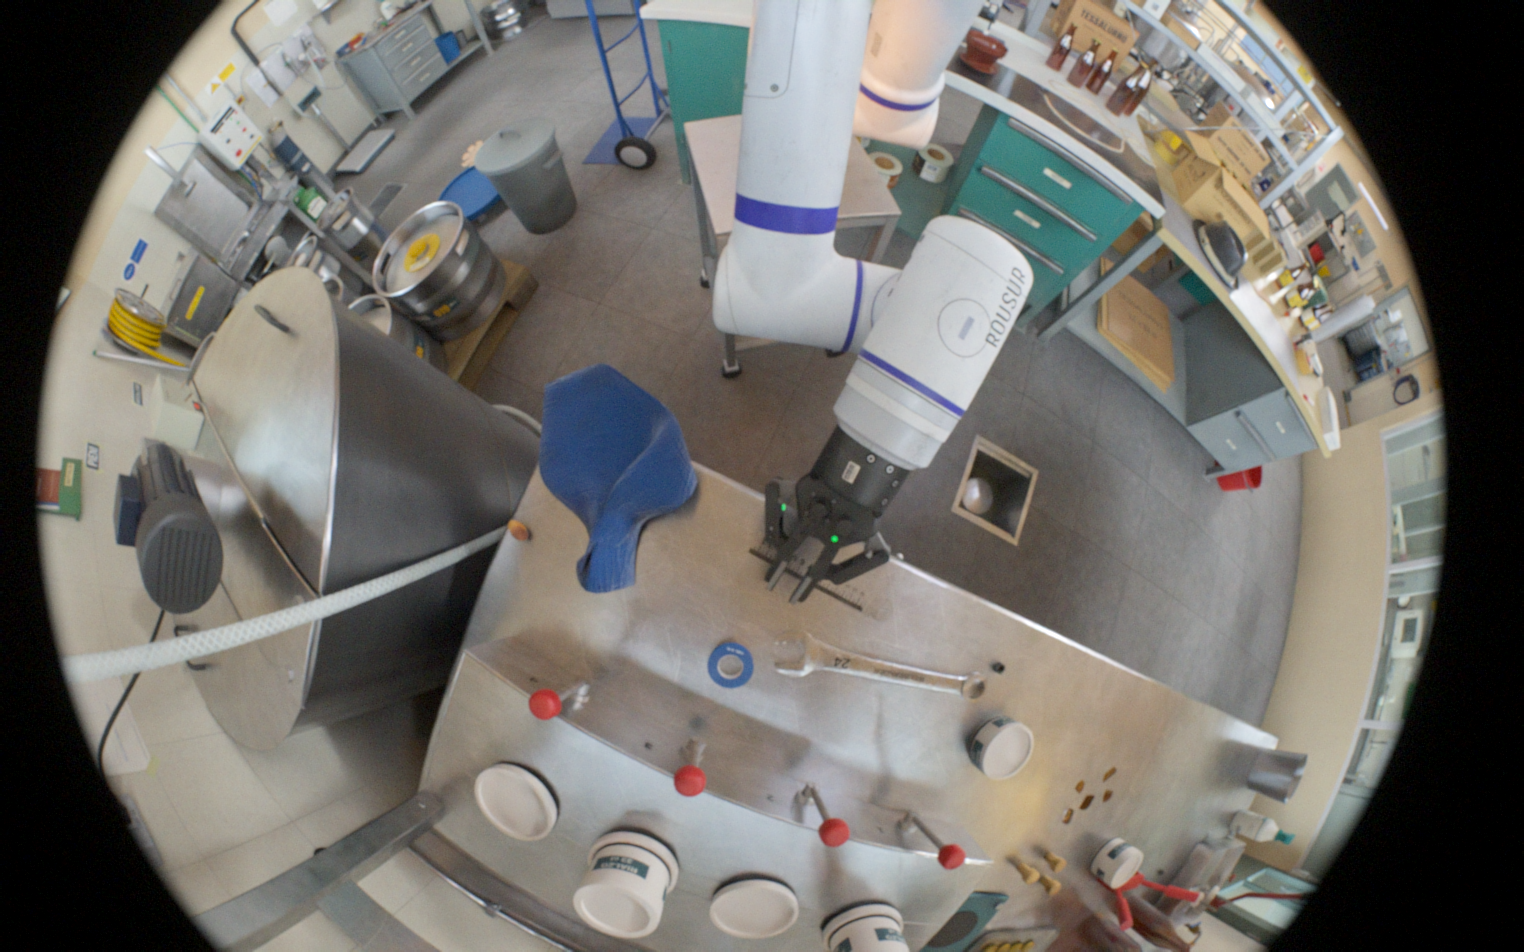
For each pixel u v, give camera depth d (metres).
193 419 0.295
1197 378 1.237
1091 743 0.454
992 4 0.626
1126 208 0.752
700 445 1.462
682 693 0.486
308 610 0.262
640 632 0.498
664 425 0.486
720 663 0.492
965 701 0.465
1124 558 1.373
